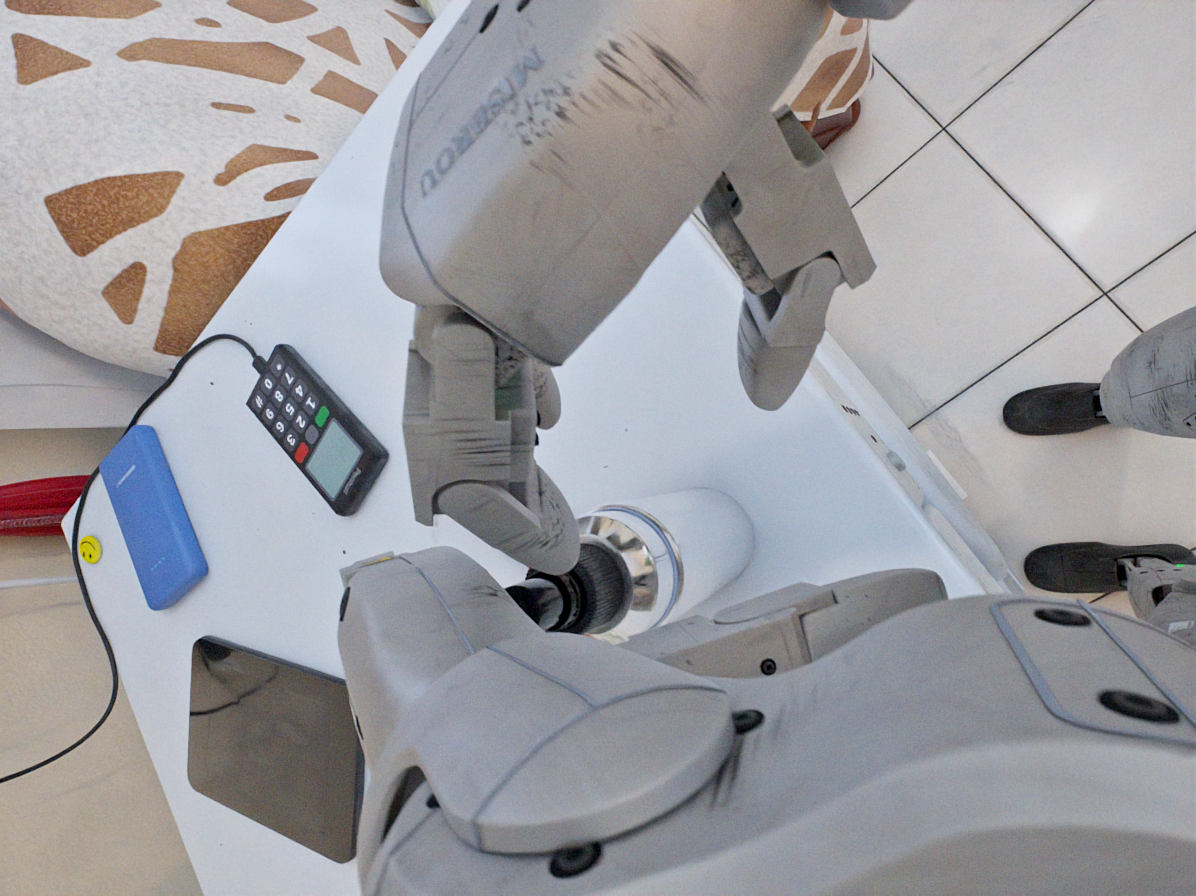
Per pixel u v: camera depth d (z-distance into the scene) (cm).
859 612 15.2
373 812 9.7
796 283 15.4
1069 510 99.0
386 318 42.9
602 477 35.9
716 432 33.1
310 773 45.2
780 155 13.0
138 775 62.0
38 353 67.6
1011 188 101.9
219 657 49.5
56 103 55.9
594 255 10.8
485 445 13.9
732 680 9.6
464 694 9.6
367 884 7.5
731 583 32.8
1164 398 46.1
